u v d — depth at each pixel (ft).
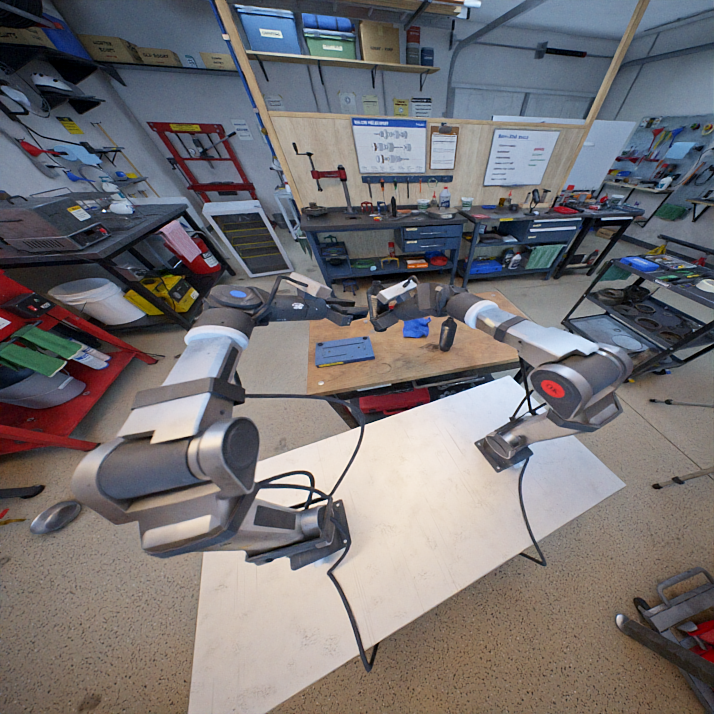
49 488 3.768
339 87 10.505
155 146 10.607
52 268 5.863
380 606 1.228
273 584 1.279
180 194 11.455
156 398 0.682
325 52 8.929
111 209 5.789
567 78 12.035
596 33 10.638
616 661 2.637
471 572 1.331
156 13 8.159
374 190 6.954
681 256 10.924
